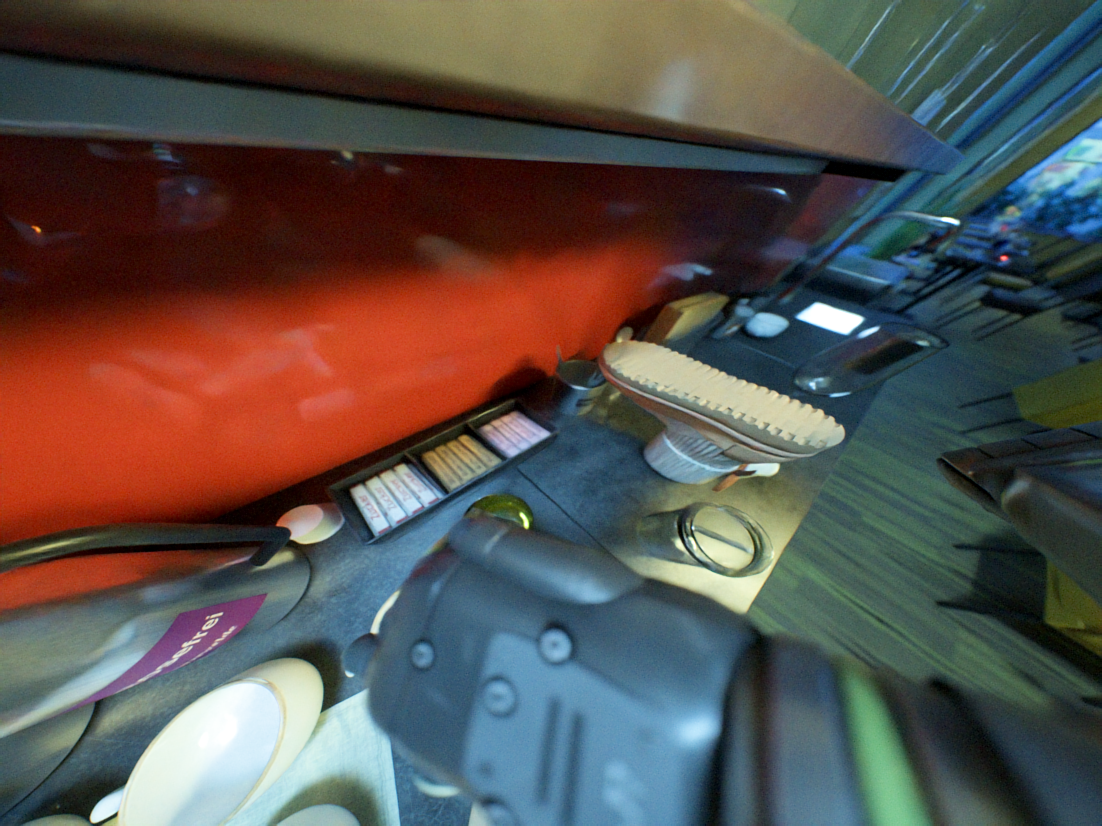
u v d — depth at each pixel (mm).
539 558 73
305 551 293
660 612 58
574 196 242
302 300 185
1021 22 499
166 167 116
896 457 1595
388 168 157
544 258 280
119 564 160
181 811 166
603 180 246
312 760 200
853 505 1344
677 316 447
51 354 140
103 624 139
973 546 1186
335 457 346
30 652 120
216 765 188
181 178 120
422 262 211
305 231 158
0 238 108
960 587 1118
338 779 195
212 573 194
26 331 129
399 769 201
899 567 1153
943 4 334
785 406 243
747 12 62
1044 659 972
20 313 124
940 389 2146
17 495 180
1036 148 4030
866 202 904
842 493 1388
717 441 265
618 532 336
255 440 255
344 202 158
